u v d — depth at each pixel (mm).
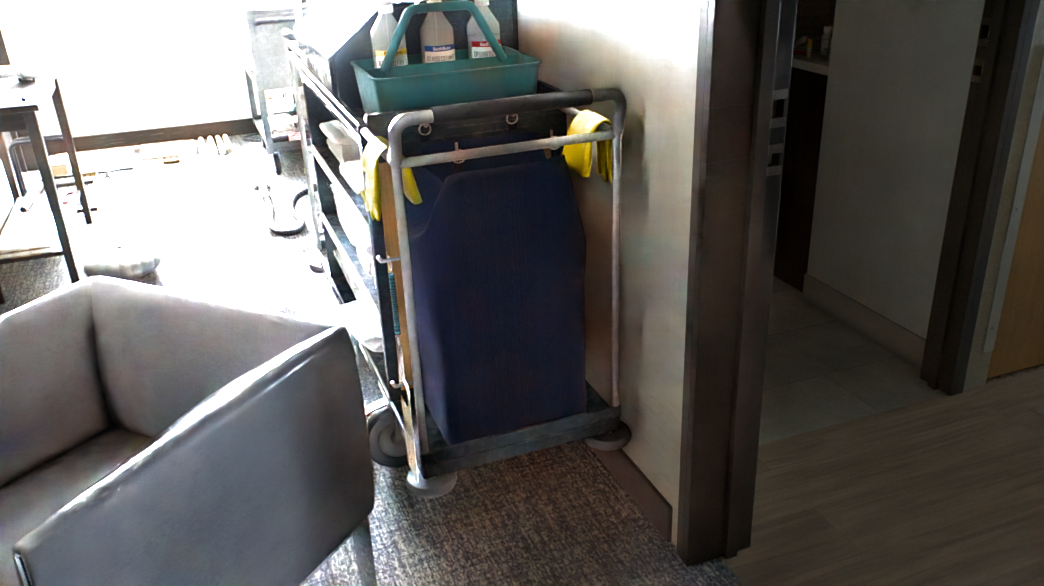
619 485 2384
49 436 1736
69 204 4213
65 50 5545
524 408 2069
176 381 1718
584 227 2325
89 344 1834
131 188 5034
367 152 1855
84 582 1219
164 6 5647
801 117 3262
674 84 1770
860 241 3048
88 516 1211
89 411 1807
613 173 1906
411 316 1853
